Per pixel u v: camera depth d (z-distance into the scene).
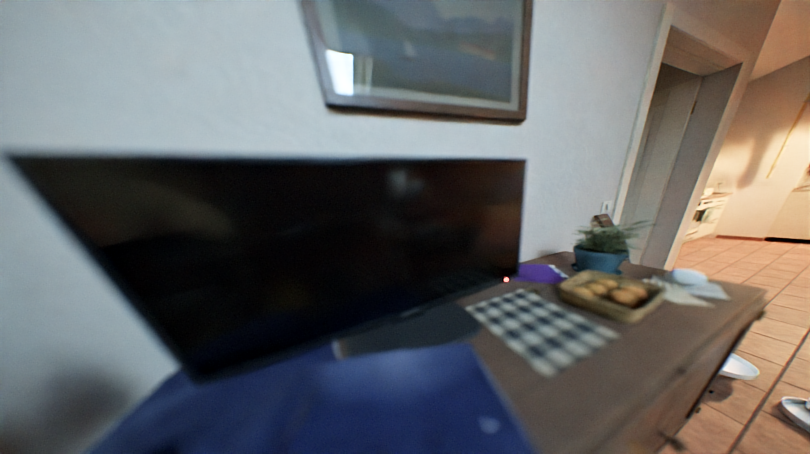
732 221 2.529
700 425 0.675
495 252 0.448
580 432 0.213
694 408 0.559
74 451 0.406
